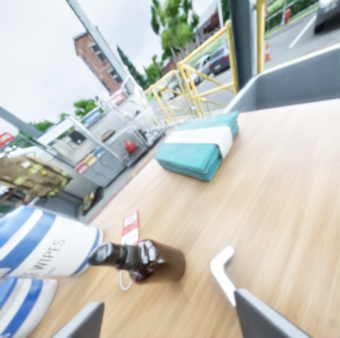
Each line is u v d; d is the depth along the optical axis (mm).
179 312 142
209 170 246
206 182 253
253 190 191
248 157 239
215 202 212
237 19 925
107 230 325
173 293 157
